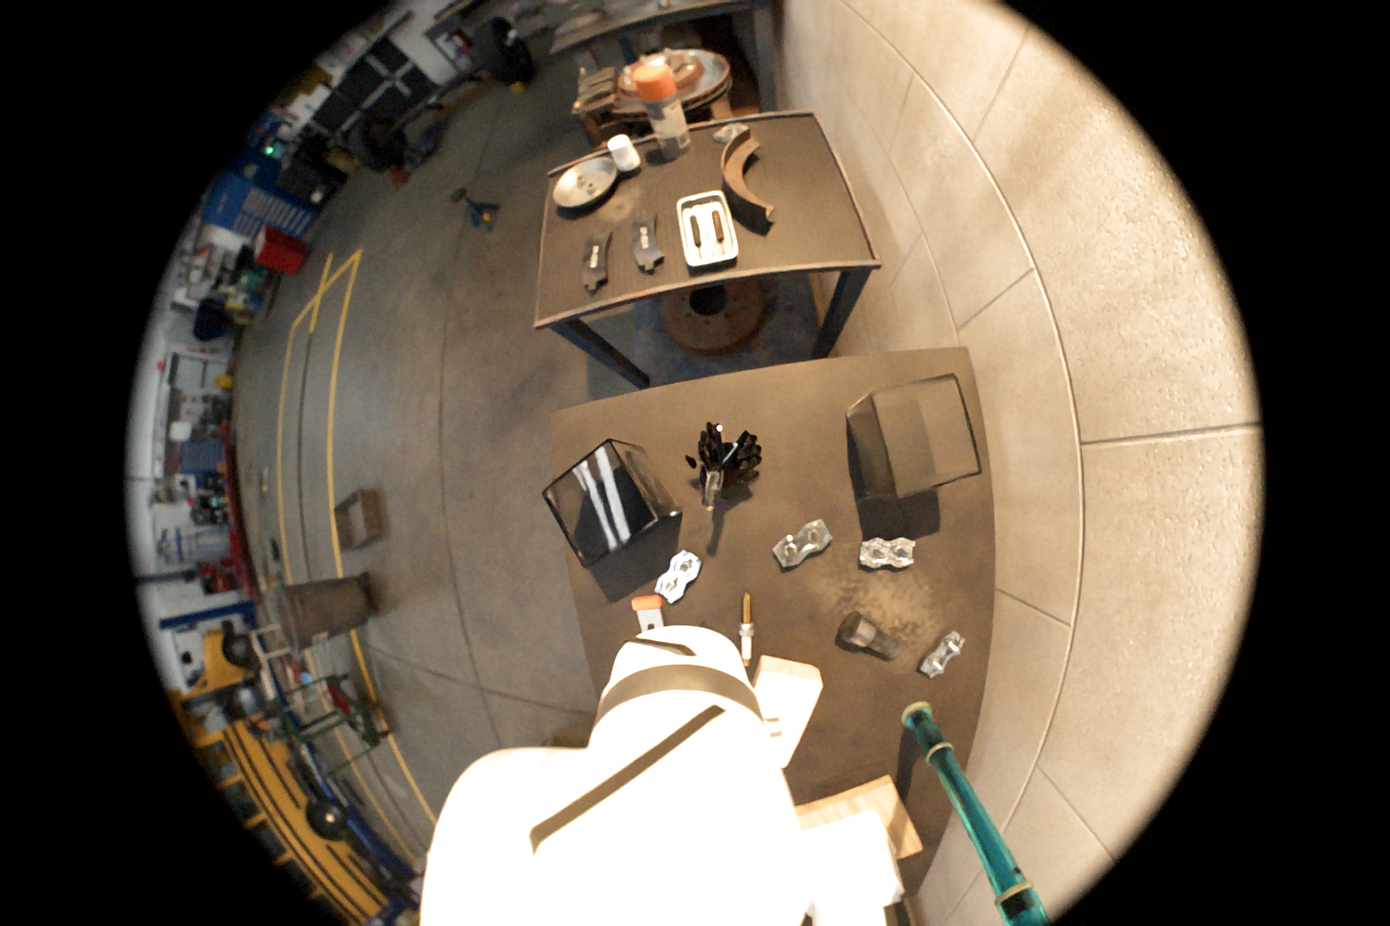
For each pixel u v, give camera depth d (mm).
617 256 542
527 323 1503
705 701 108
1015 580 328
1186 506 92
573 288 561
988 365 355
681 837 55
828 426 296
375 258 1930
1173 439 103
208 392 3288
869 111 394
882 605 286
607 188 518
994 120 164
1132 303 116
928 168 327
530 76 1586
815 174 464
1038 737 222
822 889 196
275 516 2528
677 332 966
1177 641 83
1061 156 116
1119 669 138
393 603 1789
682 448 324
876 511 288
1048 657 244
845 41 312
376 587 1839
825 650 297
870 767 282
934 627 274
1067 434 231
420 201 1812
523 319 1509
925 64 196
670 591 315
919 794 266
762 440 309
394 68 1386
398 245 1841
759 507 310
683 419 324
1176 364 89
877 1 165
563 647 1473
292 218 2318
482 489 1560
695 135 510
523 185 1547
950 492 272
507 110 1645
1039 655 260
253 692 2613
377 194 2065
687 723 94
